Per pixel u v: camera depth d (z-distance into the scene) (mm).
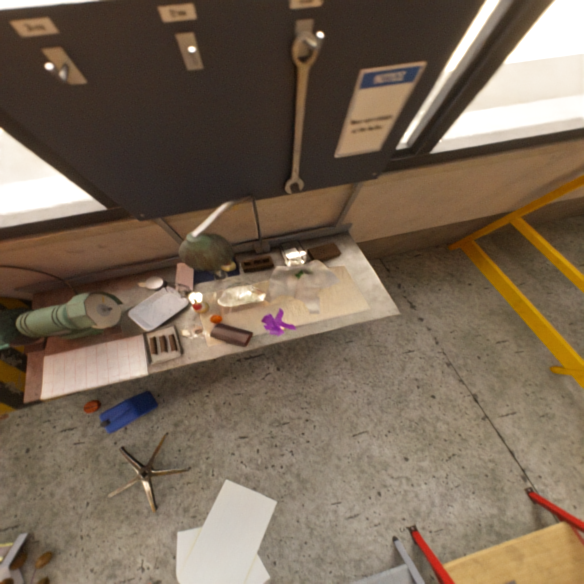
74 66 317
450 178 978
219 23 310
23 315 779
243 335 857
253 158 551
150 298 1005
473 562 1141
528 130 816
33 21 272
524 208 1474
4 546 1288
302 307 1011
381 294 1036
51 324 773
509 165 986
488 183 1110
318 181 697
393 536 1306
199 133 458
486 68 518
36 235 705
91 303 811
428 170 836
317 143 552
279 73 386
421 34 378
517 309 1752
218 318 947
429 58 419
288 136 513
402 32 369
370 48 381
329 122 502
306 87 418
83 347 945
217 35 322
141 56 325
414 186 974
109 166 483
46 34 284
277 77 391
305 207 937
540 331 1655
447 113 619
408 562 1156
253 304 1019
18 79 319
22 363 1059
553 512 1255
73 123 388
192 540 1305
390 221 1296
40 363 920
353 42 367
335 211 1030
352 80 425
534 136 807
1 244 695
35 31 280
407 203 1120
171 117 415
